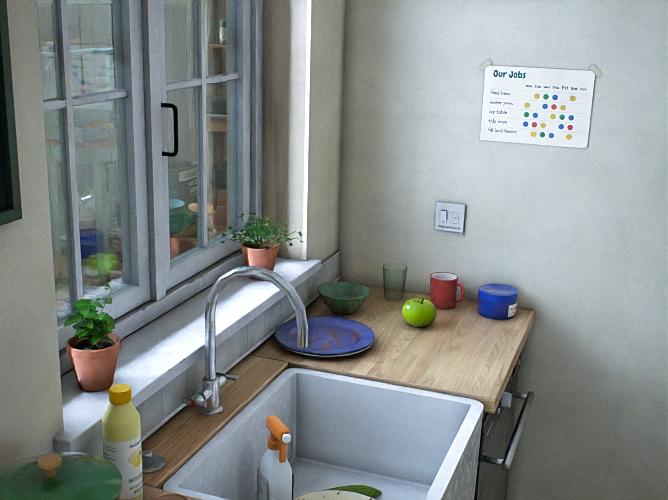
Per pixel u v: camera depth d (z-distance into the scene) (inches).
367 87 101.30
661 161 92.07
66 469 48.67
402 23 98.00
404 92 99.91
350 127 103.26
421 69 98.56
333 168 102.59
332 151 101.56
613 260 96.41
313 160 96.17
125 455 57.94
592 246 96.83
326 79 96.89
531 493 106.94
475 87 96.95
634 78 90.96
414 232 103.75
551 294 99.82
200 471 66.53
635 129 92.18
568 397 102.20
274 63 93.20
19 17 49.83
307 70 92.09
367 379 81.94
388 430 81.05
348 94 102.32
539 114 95.14
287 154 95.34
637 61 90.44
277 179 96.52
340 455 83.51
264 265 89.85
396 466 81.66
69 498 46.24
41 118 52.68
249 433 74.53
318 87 94.91
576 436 103.06
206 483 67.73
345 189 105.47
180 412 73.53
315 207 98.54
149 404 68.30
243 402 75.68
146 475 63.78
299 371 83.21
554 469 105.09
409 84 99.47
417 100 99.61
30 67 51.21
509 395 89.01
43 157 53.29
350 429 82.45
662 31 88.91
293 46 91.97
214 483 69.08
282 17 91.59
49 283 55.33
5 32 47.95
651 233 94.27
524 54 94.22
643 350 97.74
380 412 80.90
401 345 89.15
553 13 92.14
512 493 107.84
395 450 81.29
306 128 93.79
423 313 92.65
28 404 54.83
